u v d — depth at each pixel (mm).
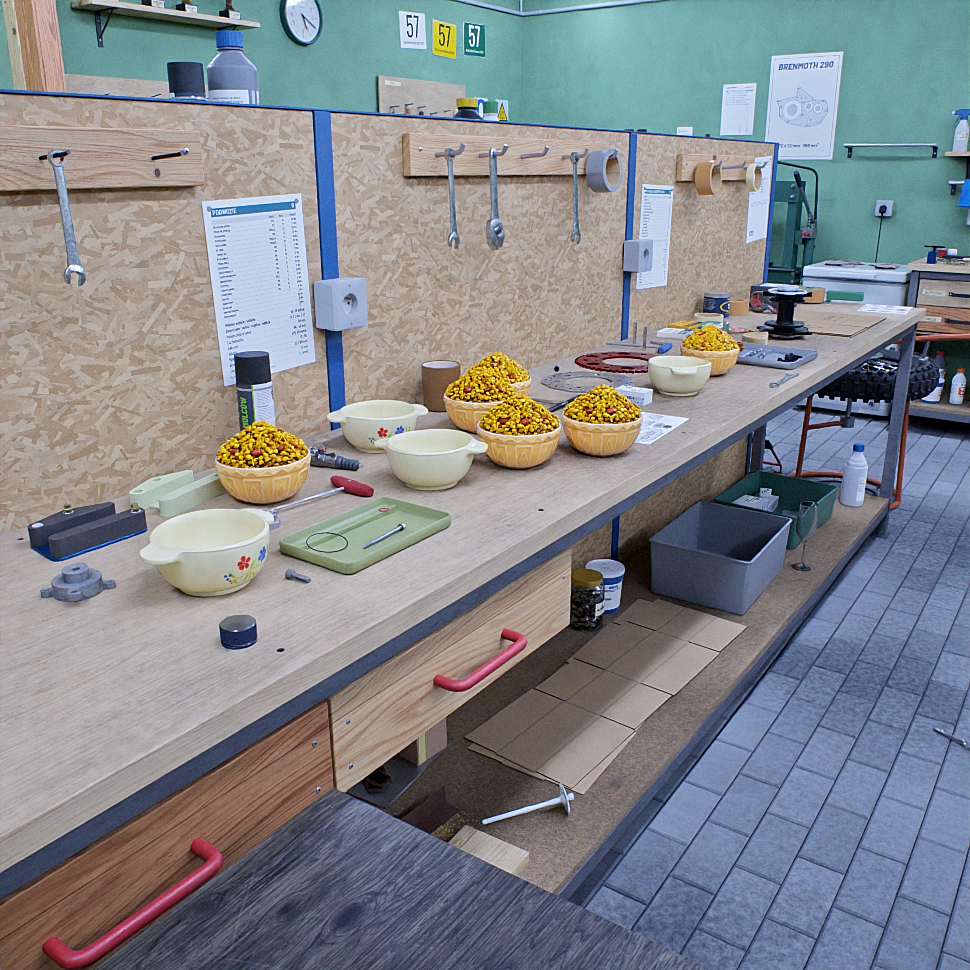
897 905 1738
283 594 1058
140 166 1289
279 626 983
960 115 4841
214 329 1473
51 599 1046
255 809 919
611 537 2849
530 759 1918
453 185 1805
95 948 735
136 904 814
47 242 1220
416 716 1123
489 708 2115
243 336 1522
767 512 2992
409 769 1892
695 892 1779
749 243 3347
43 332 1240
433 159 1800
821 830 1943
